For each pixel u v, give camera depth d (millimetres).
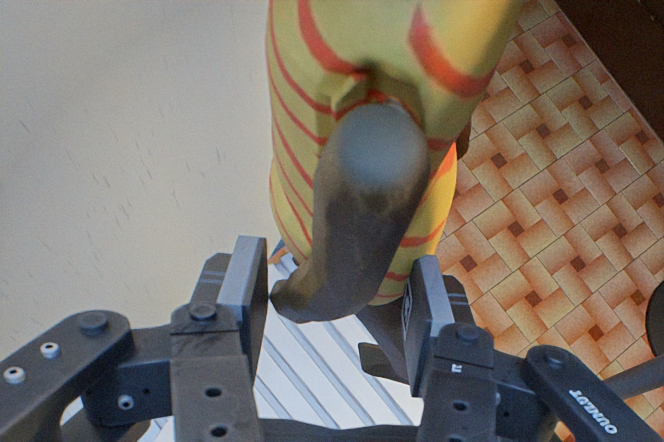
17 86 247
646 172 1834
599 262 1740
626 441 100
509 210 1695
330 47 71
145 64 288
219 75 326
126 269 426
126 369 103
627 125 1843
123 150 324
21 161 282
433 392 94
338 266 99
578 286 1711
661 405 1716
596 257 1741
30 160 285
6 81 242
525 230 1697
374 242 88
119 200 356
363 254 92
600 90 1839
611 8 1718
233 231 494
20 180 292
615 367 1698
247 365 92
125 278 436
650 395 1712
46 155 289
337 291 110
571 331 1682
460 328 117
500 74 1761
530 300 1666
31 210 314
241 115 367
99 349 97
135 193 363
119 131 311
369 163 73
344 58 71
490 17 70
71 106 275
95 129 297
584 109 1813
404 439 93
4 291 358
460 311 136
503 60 1770
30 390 87
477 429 88
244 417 82
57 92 263
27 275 359
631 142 1836
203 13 283
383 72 71
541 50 1808
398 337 194
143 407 110
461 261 1634
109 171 329
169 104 323
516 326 1646
